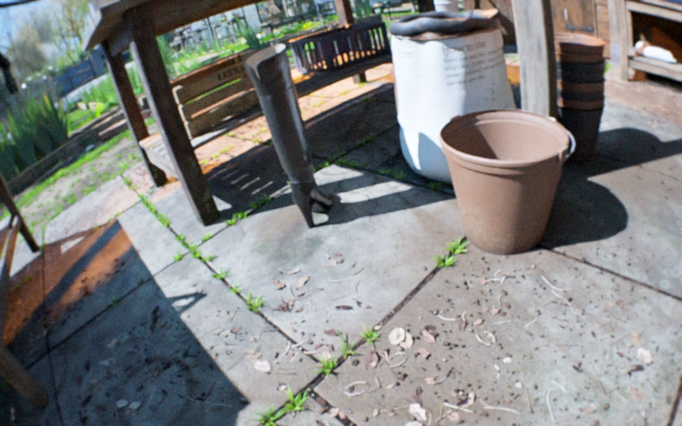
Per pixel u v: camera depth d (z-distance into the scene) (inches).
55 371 29.22
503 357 23.42
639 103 53.89
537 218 28.76
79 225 59.70
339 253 36.86
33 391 24.05
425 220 38.43
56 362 30.37
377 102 74.31
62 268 47.38
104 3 36.66
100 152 108.44
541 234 31.03
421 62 36.14
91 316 36.29
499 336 24.98
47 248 55.53
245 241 42.44
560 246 30.66
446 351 25.20
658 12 48.43
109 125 132.37
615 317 22.51
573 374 20.36
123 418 24.15
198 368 28.09
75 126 153.68
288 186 51.49
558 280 27.56
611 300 24.02
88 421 23.81
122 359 29.96
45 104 113.13
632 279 25.01
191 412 24.41
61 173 101.47
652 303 22.07
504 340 24.56
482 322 26.47
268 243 41.12
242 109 52.90
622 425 15.74
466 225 33.11
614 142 43.58
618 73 70.56
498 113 33.66
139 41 33.84
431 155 40.14
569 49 32.88
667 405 15.01
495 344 24.52
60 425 23.28
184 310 34.49
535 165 24.72
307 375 25.99
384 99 75.21
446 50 33.86
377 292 31.64
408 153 43.65
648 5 49.55
